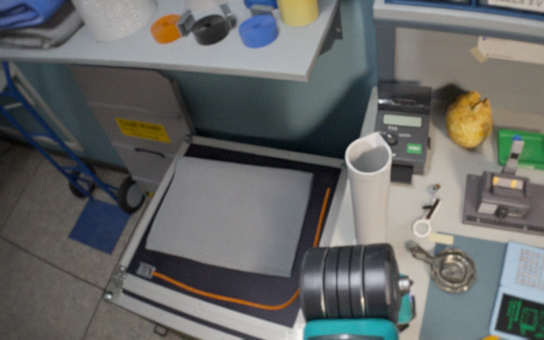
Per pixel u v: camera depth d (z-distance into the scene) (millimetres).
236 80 1240
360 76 1071
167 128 1496
